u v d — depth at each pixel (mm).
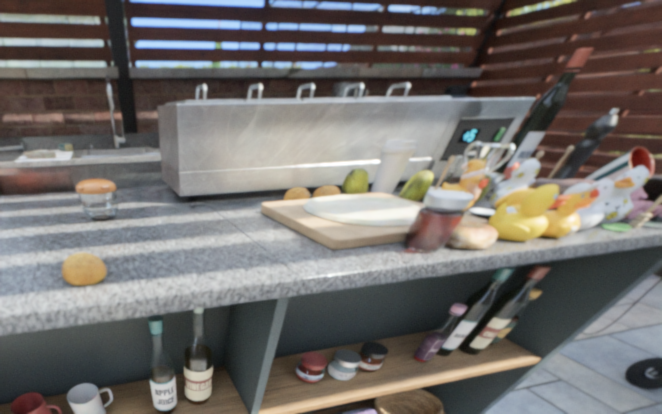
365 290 854
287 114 749
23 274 489
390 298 903
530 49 2158
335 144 823
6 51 1835
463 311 799
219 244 583
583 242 560
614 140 1883
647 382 1541
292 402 819
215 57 2072
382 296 888
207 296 443
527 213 539
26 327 408
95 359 798
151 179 1909
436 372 902
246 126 746
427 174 743
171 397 743
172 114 738
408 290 897
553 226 560
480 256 519
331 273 472
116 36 1903
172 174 859
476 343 931
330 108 761
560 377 1647
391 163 790
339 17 2078
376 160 880
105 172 1825
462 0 2168
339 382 876
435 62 2392
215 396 841
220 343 866
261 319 606
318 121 775
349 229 575
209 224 687
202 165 783
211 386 797
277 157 812
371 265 494
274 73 2125
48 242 609
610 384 1600
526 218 539
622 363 1728
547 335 923
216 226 674
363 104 772
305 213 668
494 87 2386
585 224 590
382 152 800
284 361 953
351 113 780
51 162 1709
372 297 881
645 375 1559
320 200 738
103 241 608
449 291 944
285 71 2132
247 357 724
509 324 926
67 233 652
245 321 692
